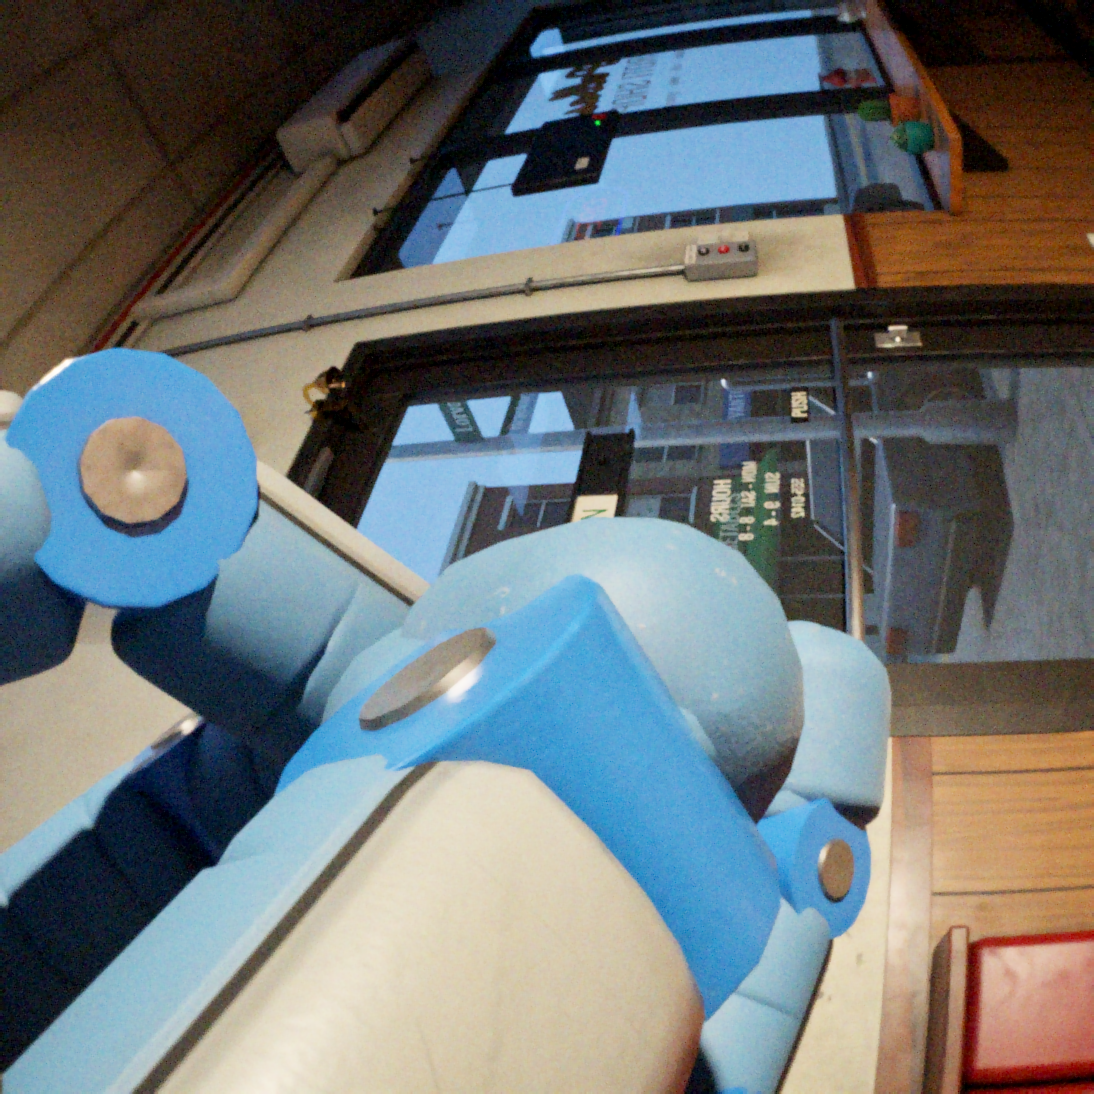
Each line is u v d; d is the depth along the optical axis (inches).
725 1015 2.71
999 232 59.40
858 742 3.34
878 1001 29.74
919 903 31.80
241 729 2.13
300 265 89.49
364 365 72.25
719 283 64.11
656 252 69.56
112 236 99.06
